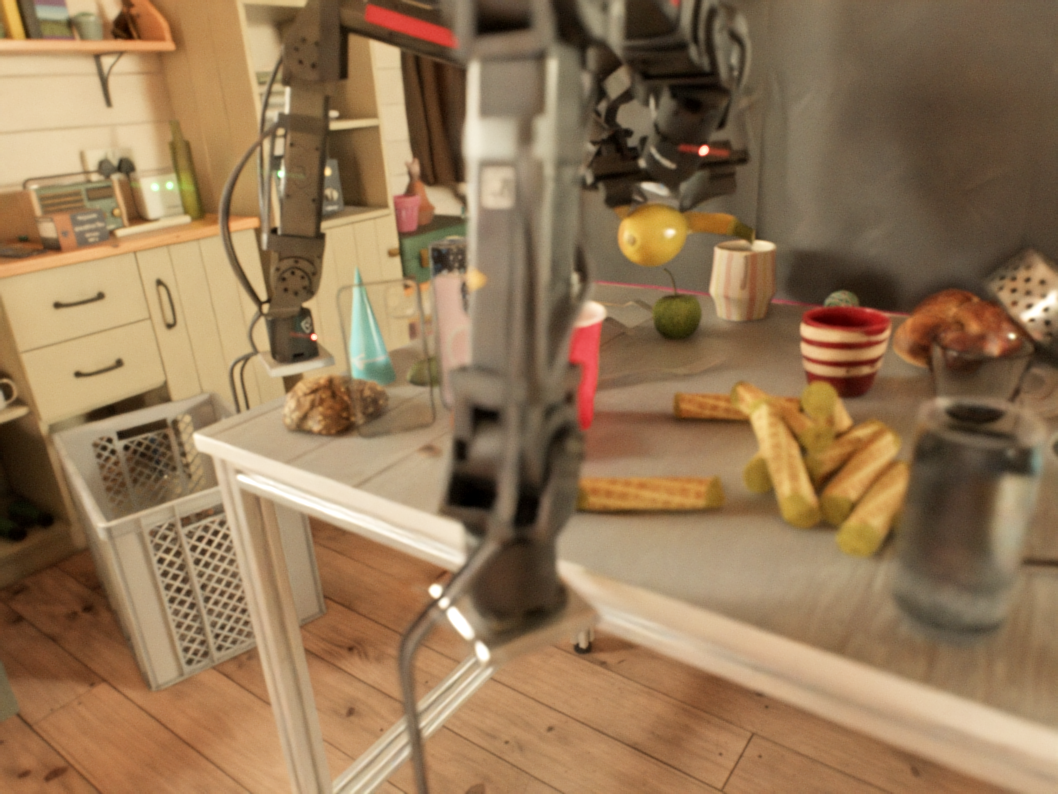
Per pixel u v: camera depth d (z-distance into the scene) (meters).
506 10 0.406
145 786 1.375
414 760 0.510
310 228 0.943
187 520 2.248
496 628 0.476
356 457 0.750
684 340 1.030
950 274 1.031
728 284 1.077
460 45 0.417
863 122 1.030
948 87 0.958
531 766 1.370
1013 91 0.926
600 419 0.803
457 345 0.816
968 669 0.445
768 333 1.039
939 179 0.998
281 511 1.676
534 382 0.427
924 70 0.967
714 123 0.688
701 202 0.817
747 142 1.121
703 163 0.788
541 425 0.449
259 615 0.916
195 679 1.623
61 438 1.881
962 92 0.952
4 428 2.132
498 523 0.451
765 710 1.462
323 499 0.742
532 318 0.436
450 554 0.663
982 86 0.940
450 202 3.611
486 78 0.419
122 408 2.437
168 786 1.372
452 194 3.612
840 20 0.999
